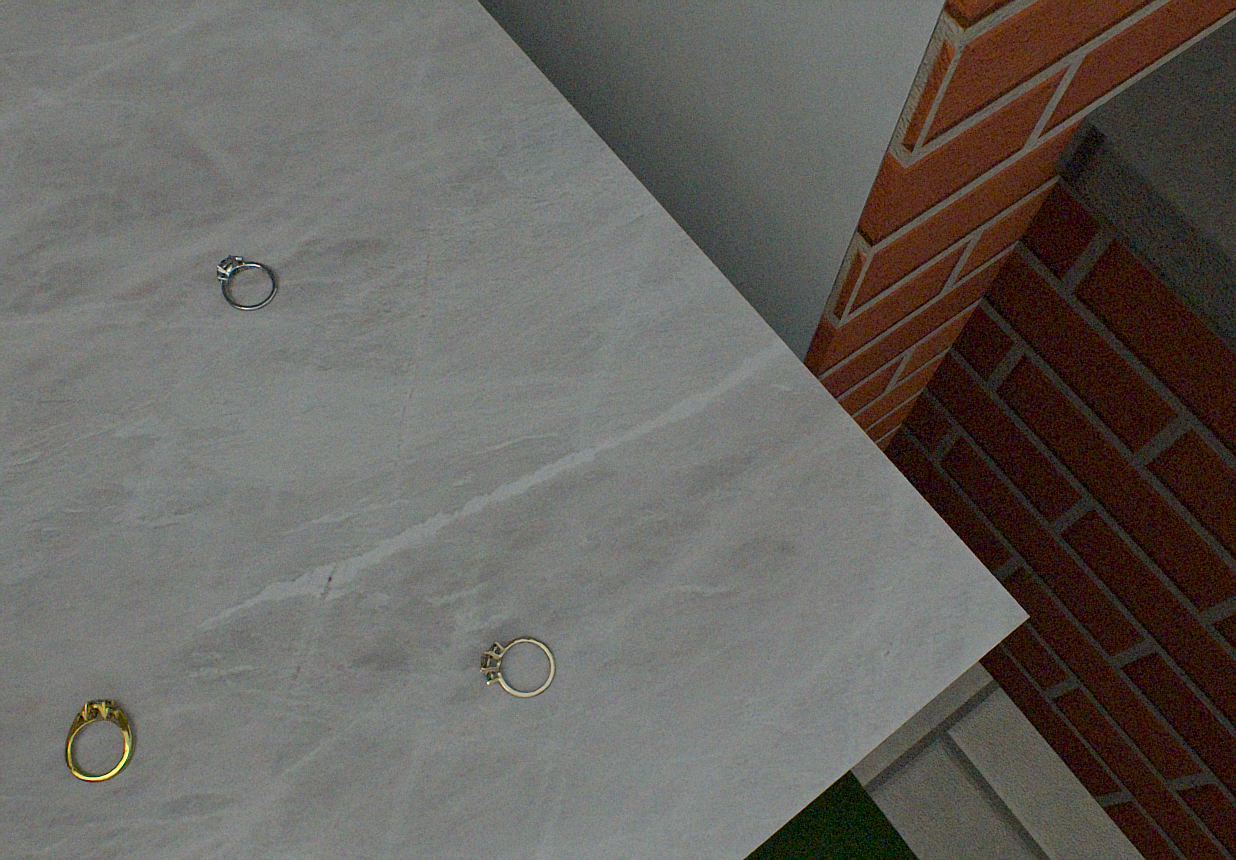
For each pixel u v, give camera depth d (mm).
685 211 723
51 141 445
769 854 1083
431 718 359
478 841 345
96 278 421
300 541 382
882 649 374
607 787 353
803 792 354
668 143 690
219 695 360
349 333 415
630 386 410
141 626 368
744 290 713
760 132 590
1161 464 748
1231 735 851
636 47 656
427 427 401
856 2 467
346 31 474
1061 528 893
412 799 349
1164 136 608
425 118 457
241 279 423
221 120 452
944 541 390
